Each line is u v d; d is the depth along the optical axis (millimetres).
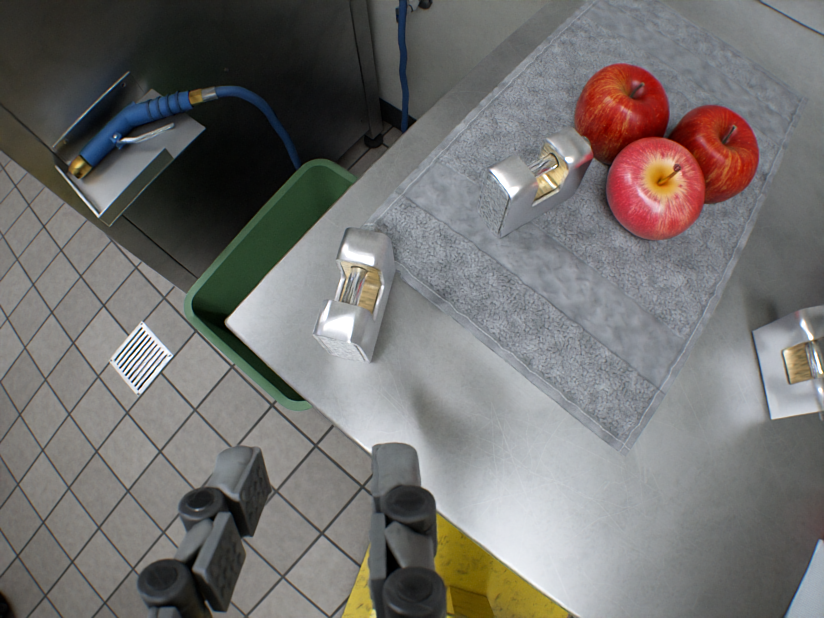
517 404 317
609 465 301
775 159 362
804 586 261
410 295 343
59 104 558
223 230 1097
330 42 954
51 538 1127
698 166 288
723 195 314
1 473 1187
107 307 1331
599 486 298
